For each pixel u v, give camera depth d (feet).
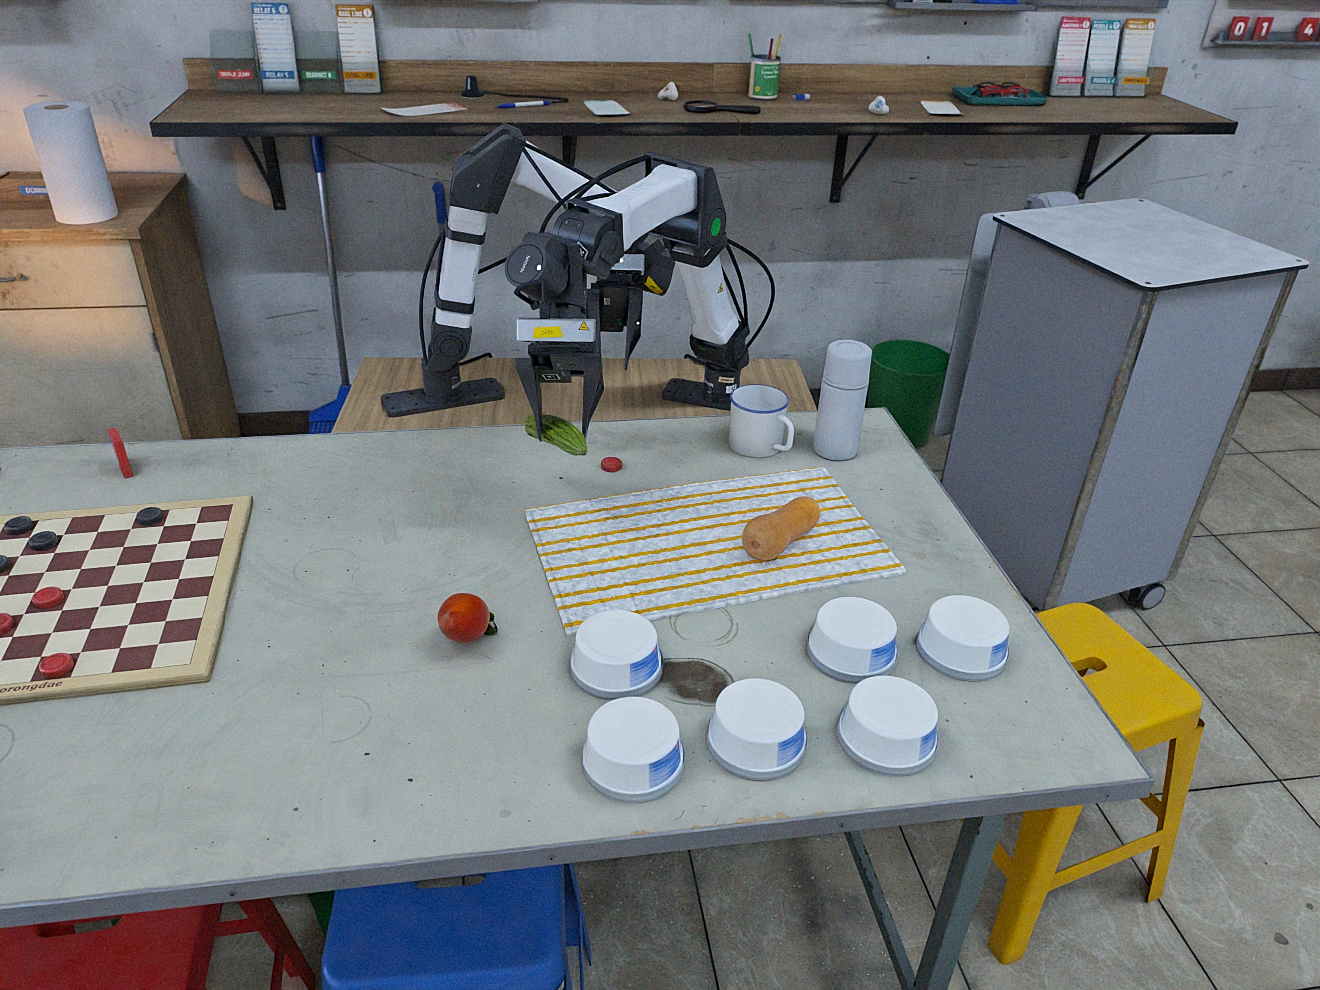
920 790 3.205
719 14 8.248
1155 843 5.375
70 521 4.218
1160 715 4.856
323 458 4.781
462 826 3.025
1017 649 3.798
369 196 8.602
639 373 5.936
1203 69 9.166
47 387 7.631
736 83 8.516
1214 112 9.413
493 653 3.675
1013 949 5.256
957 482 8.018
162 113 7.188
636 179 8.889
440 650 3.678
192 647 3.596
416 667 3.598
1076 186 9.604
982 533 7.842
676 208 4.452
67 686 3.411
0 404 7.645
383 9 7.837
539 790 3.150
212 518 4.274
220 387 8.960
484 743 3.306
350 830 2.998
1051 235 6.649
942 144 9.162
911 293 9.954
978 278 7.617
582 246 4.001
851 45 8.552
